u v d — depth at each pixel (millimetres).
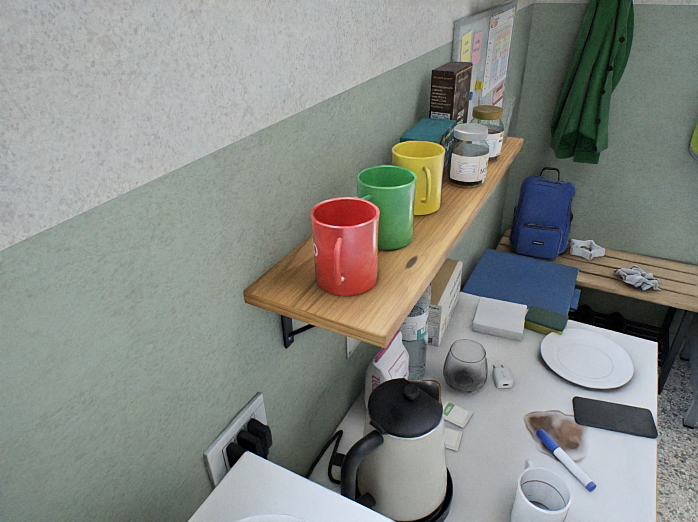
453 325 1290
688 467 1763
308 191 723
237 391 675
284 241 695
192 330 565
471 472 926
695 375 1883
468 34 1191
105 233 434
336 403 1007
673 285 1932
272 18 566
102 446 485
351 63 750
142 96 436
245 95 555
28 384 401
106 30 393
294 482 512
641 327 2288
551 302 1651
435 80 971
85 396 454
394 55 880
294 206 698
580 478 896
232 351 643
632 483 899
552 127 2006
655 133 1907
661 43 1769
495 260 1882
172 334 537
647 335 2292
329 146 747
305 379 854
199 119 502
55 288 403
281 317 723
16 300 377
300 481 513
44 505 441
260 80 572
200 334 579
